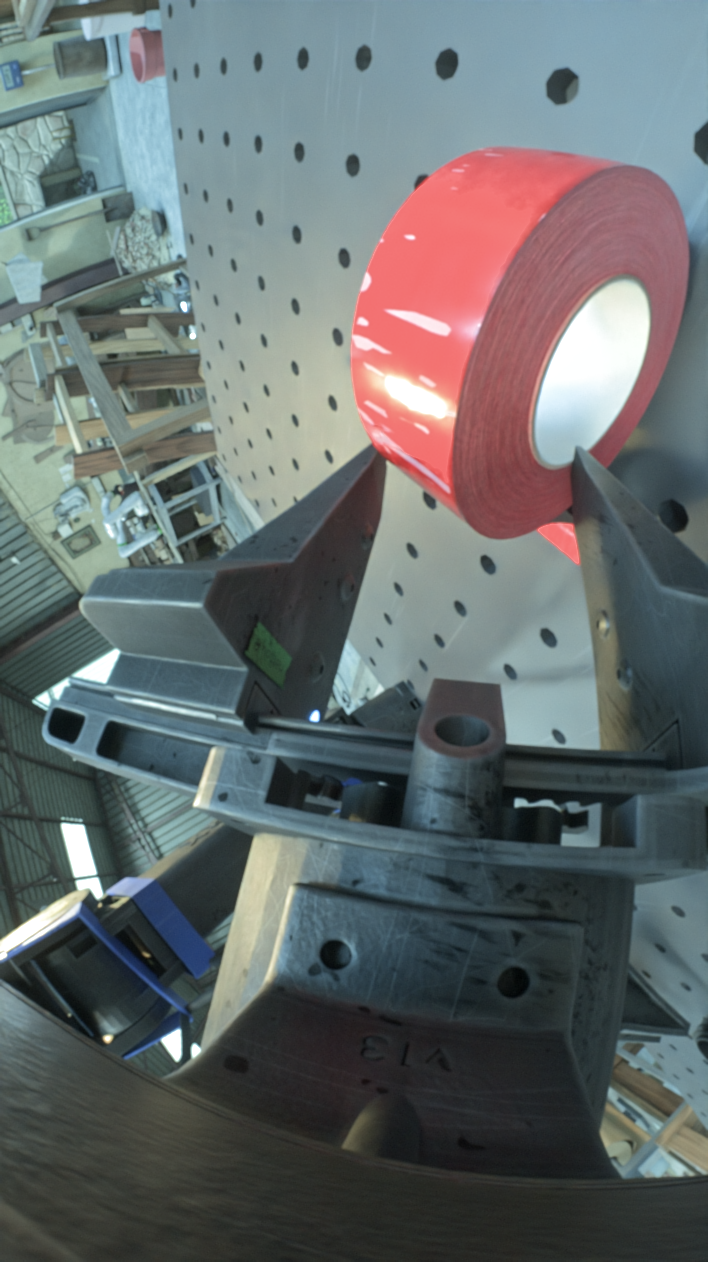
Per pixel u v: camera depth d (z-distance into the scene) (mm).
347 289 205
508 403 75
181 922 219
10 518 4838
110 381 1508
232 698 70
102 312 3463
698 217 67
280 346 300
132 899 216
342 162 146
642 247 61
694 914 197
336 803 82
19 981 152
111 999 170
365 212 159
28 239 2442
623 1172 574
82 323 1663
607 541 85
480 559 244
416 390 74
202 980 8131
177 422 1154
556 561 193
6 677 7039
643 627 71
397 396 80
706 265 74
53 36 1143
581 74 58
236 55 130
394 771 56
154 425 1128
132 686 75
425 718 51
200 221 283
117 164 2454
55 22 659
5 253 2419
